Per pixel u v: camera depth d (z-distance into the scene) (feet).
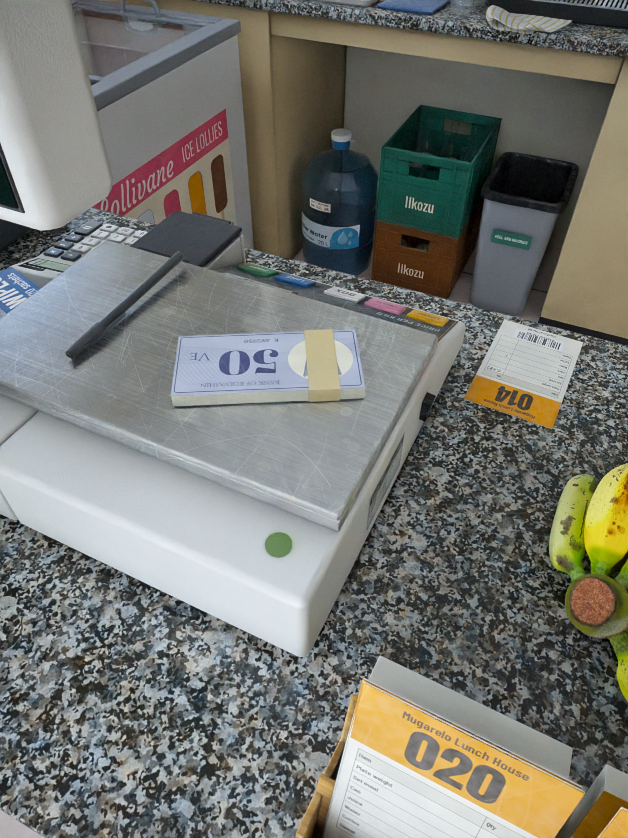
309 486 1.285
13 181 0.749
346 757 0.900
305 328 1.643
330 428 1.397
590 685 1.365
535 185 6.964
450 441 1.854
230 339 1.549
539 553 1.592
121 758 1.263
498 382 2.024
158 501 1.332
